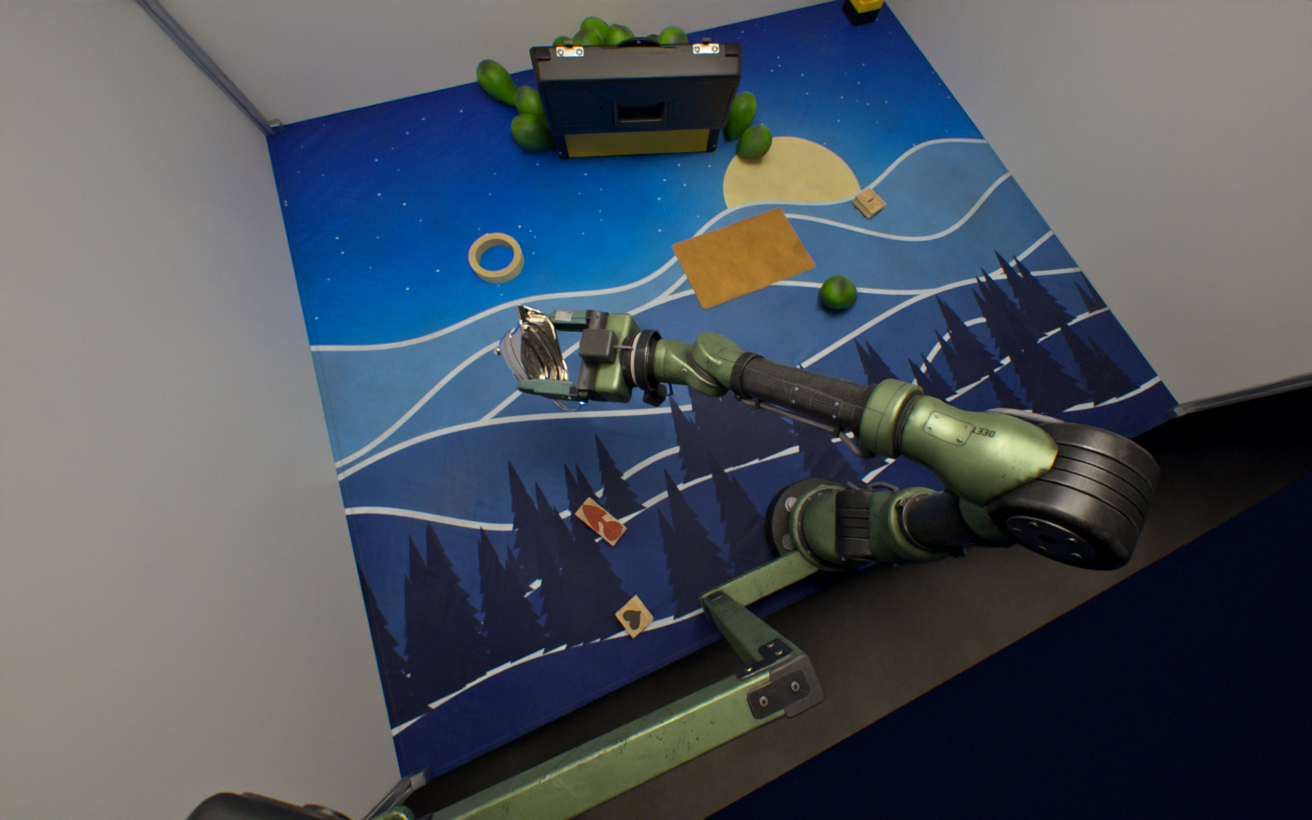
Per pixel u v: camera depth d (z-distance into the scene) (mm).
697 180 1001
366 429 793
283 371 729
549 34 1008
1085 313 969
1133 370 936
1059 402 903
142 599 416
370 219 915
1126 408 909
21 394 385
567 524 770
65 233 471
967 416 315
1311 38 627
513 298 886
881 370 896
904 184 1038
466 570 738
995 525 316
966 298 959
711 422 840
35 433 384
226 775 430
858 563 623
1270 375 782
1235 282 782
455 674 694
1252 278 761
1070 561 292
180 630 438
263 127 942
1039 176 1012
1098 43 839
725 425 841
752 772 1279
